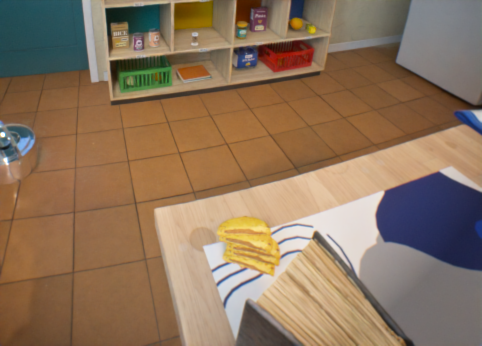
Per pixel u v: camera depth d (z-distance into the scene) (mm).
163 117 2113
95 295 1044
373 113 2070
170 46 2163
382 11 3035
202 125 2029
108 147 1831
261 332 196
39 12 2472
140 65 2509
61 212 1389
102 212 1400
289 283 213
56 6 2488
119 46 2193
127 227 1328
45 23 2515
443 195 429
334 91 2362
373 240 372
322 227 397
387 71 2631
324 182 474
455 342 272
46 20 2508
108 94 2377
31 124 2012
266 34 2428
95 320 966
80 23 2570
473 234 371
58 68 2663
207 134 1944
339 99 2256
